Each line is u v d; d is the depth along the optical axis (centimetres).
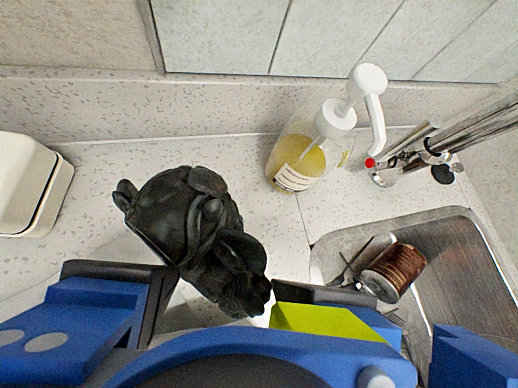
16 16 13.2
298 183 23.0
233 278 10.4
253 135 29.3
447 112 36.1
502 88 32.2
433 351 6.6
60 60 16.3
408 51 21.9
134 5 14.0
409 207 32.1
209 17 14.9
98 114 20.3
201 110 22.8
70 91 17.3
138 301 5.6
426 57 23.3
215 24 15.4
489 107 19.5
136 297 5.5
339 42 19.1
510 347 32.4
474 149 36.4
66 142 23.0
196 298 21.5
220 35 16.3
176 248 8.6
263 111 25.2
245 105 23.5
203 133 26.9
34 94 16.9
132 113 21.1
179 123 24.1
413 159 26.1
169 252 8.5
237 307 10.0
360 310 6.9
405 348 40.0
